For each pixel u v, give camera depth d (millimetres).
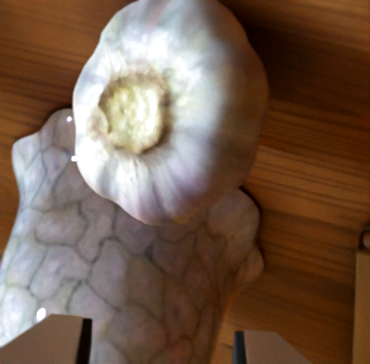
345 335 413
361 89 300
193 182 275
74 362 189
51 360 189
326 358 434
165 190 279
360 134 315
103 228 338
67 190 349
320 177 339
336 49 290
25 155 374
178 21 273
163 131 271
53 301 330
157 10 280
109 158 281
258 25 294
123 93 277
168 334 335
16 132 379
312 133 323
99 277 331
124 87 277
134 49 277
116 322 327
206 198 281
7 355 189
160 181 278
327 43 290
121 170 281
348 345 419
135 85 275
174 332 336
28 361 188
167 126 271
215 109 267
